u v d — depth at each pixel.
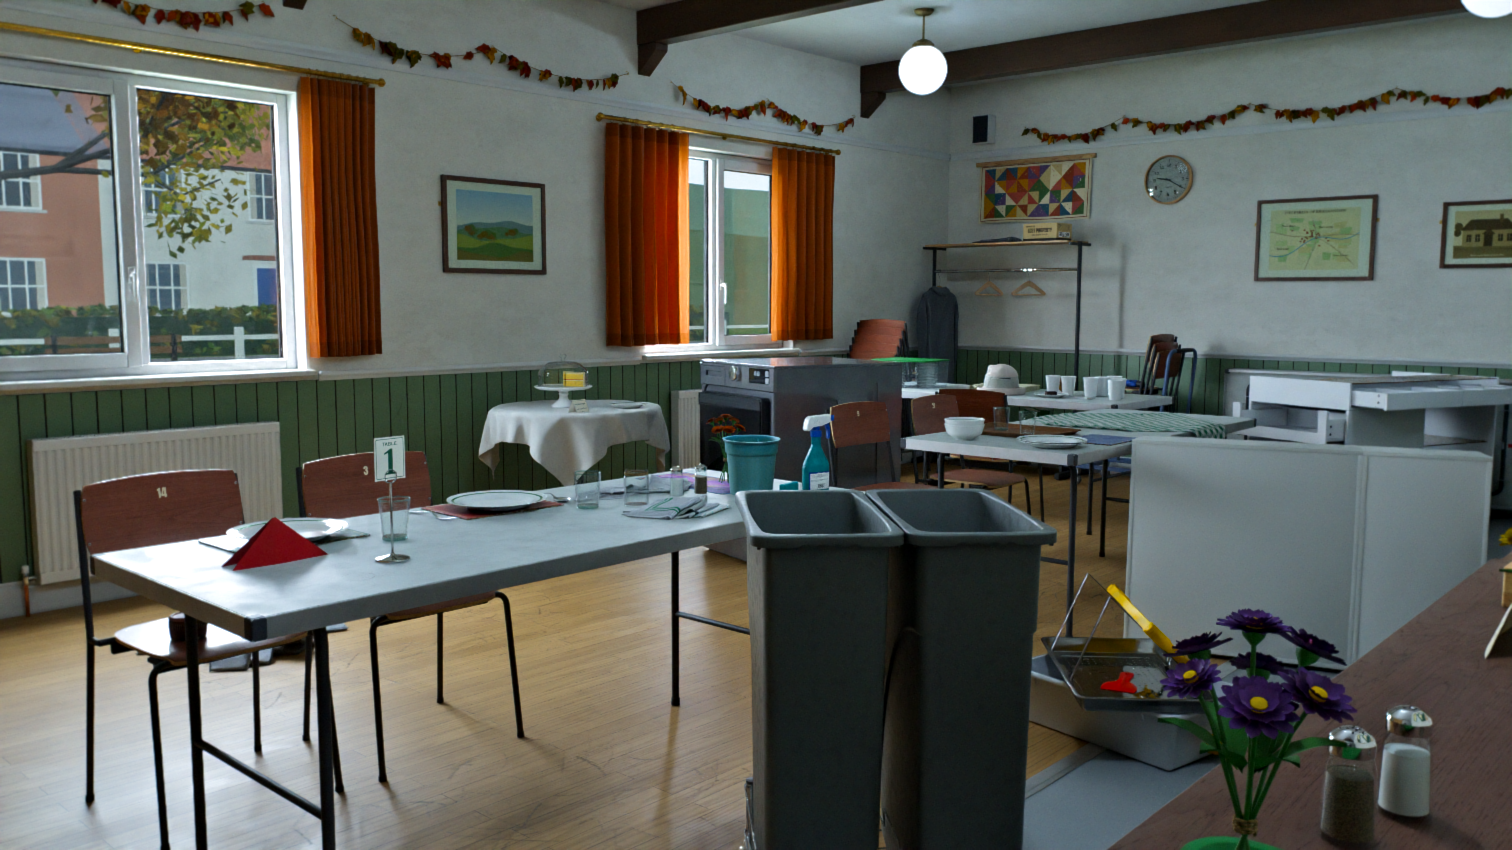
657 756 3.360
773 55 7.969
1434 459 3.963
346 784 3.159
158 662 2.789
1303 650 0.761
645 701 3.819
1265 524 4.193
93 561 2.528
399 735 3.514
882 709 2.179
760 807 2.308
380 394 5.973
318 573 2.379
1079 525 6.840
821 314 8.394
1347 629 4.093
